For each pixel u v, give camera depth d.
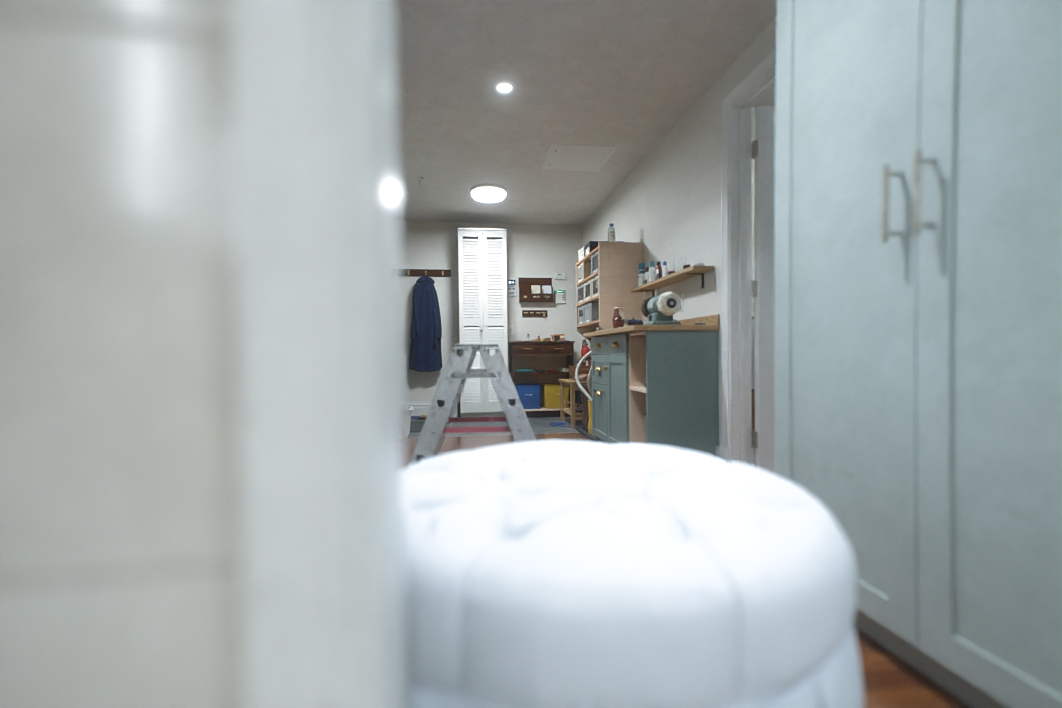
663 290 3.524
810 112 1.371
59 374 0.273
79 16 0.272
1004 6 0.897
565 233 5.821
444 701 0.574
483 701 0.557
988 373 0.921
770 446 2.651
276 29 0.273
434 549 0.626
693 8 2.195
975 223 0.942
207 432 0.283
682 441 2.753
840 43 1.266
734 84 2.598
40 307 0.271
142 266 0.277
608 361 3.374
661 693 0.517
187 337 0.281
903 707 1.024
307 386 0.280
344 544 0.284
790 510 0.741
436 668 0.574
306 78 0.278
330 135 0.279
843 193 1.256
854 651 0.700
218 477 0.284
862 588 1.205
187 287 0.280
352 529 0.288
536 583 0.552
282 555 0.277
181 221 0.280
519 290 5.673
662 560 0.579
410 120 3.196
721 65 2.630
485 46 2.440
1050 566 0.835
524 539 0.638
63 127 0.271
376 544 0.299
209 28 0.280
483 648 0.545
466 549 0.623
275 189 0.273
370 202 0.294
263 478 0.274
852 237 1.228
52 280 0.272
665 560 0.580
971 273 0.949
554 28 2.312
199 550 0.284
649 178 3.764
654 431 2.730
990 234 0.916
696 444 2.765
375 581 0.297
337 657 0.284
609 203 4.780
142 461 0.279
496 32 2.336
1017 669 0.888
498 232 5.348
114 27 0.275
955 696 1.057
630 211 4.191
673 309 2.800
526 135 3.427
